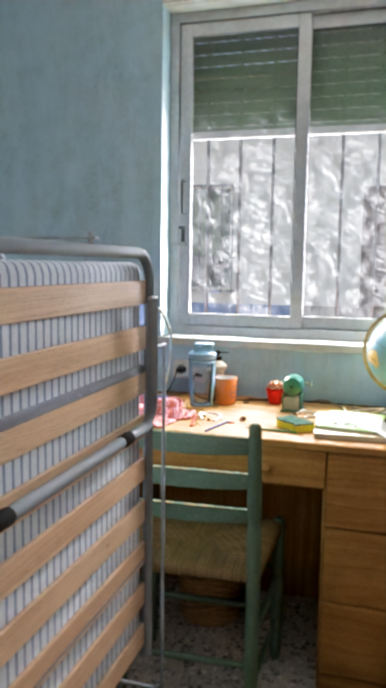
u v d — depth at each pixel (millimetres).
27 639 940
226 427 1955
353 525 1808
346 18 2314
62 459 1034
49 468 988
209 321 2552
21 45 2544
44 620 985
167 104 2461
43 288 935
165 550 1781
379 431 1834
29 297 900
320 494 2378
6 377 855
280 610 2027
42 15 2505
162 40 2382
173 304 2578
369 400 2313
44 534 973
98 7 2438
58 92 2521
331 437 1835
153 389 1305
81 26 2465
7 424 863
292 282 2442
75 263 1062
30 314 905
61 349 995
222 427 1955
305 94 2354
